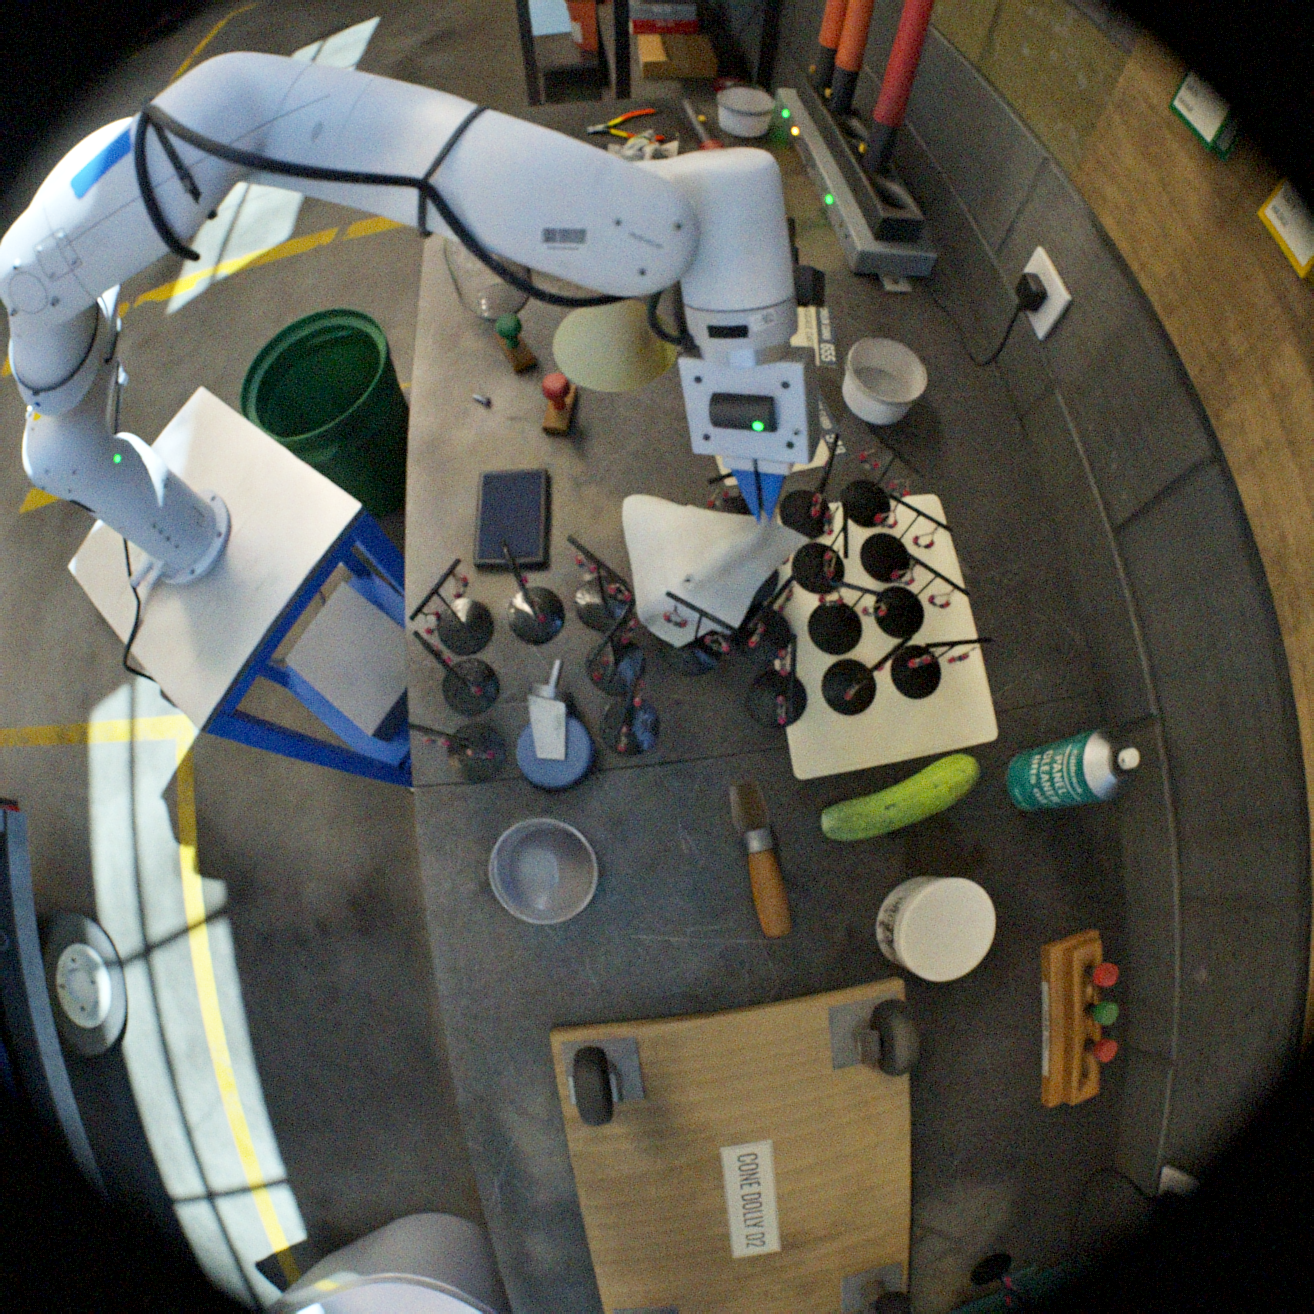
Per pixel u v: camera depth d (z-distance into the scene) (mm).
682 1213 526
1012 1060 585
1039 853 651
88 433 477
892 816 628
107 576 732
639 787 677
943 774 637
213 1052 1339
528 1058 600
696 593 622
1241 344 371
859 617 717
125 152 201
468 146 284
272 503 755
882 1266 492
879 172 802
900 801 630
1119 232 481
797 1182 535
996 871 648
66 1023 1056
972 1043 595
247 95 239
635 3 1520
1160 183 394
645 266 338
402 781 1381
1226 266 357
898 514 755
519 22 1839
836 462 774
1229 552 462
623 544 746
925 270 847
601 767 683
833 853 658
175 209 239
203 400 802
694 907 645
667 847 661
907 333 831
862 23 670
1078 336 630
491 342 822
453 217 301
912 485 767
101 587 728
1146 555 591
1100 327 586
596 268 335
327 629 1325
